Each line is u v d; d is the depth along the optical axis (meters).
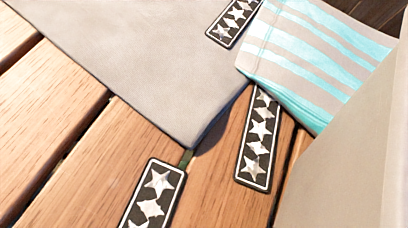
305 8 0.313
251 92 0.238
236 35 0.263
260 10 0.289
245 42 0.260
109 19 0.236
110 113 0.198
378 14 0.803
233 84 0.236
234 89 0.233
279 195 0.211
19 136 0.175
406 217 0.063
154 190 0.179
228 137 0.213
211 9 0.274
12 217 0.162
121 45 0.226
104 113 0.197
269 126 0.225
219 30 0.260
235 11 0.279
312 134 0.230
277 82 0.235
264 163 0.208
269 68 0.244
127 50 0.225
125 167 0.183
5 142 0.171
